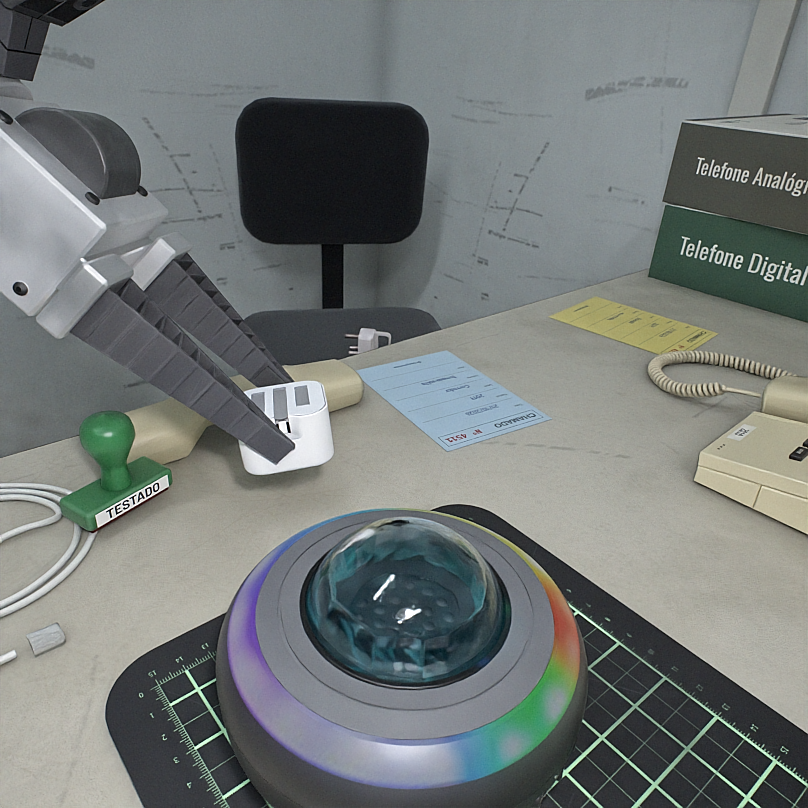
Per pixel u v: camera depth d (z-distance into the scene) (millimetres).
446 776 206
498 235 1481
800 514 420
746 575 390
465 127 1468
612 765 280
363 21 1533
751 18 996
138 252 326
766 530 428
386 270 1824
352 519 301
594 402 568
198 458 465
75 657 317
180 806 257
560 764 228
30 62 288
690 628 352
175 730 283
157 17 1262
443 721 215
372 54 1581
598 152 1240
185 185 1419
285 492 436
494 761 211
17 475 438
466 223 1545
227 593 357
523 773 214
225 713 234
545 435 516
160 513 411
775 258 766
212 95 1382
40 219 269
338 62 1533
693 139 798
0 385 1344
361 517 302
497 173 1435
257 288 1634
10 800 260
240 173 1366
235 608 261
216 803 258
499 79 1364
